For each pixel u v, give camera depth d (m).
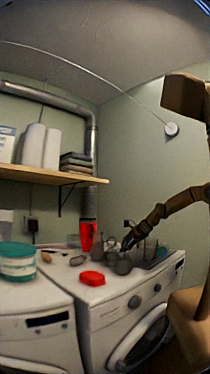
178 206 0.557
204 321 0.229
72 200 1.390
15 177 0.962
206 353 0.089
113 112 1.530
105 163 1.537
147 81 1.244
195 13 0.293
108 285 0.448
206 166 0.872
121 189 1.367
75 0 0.361
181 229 0.955
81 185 1.299
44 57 0.919
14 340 0.192
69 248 0.912
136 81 1.276
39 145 0.891
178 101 0.345
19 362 0.127
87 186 1.353
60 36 0.718
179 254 0.736
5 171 0.783
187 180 0.966
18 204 1.064
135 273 0.546
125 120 1.406
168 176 1.072
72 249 0.920
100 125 1.651
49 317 0.286
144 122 1.253
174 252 0.774
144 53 0.903
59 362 0.238
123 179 1.362
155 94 1.181
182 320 0.305
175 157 1.042
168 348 0.367
